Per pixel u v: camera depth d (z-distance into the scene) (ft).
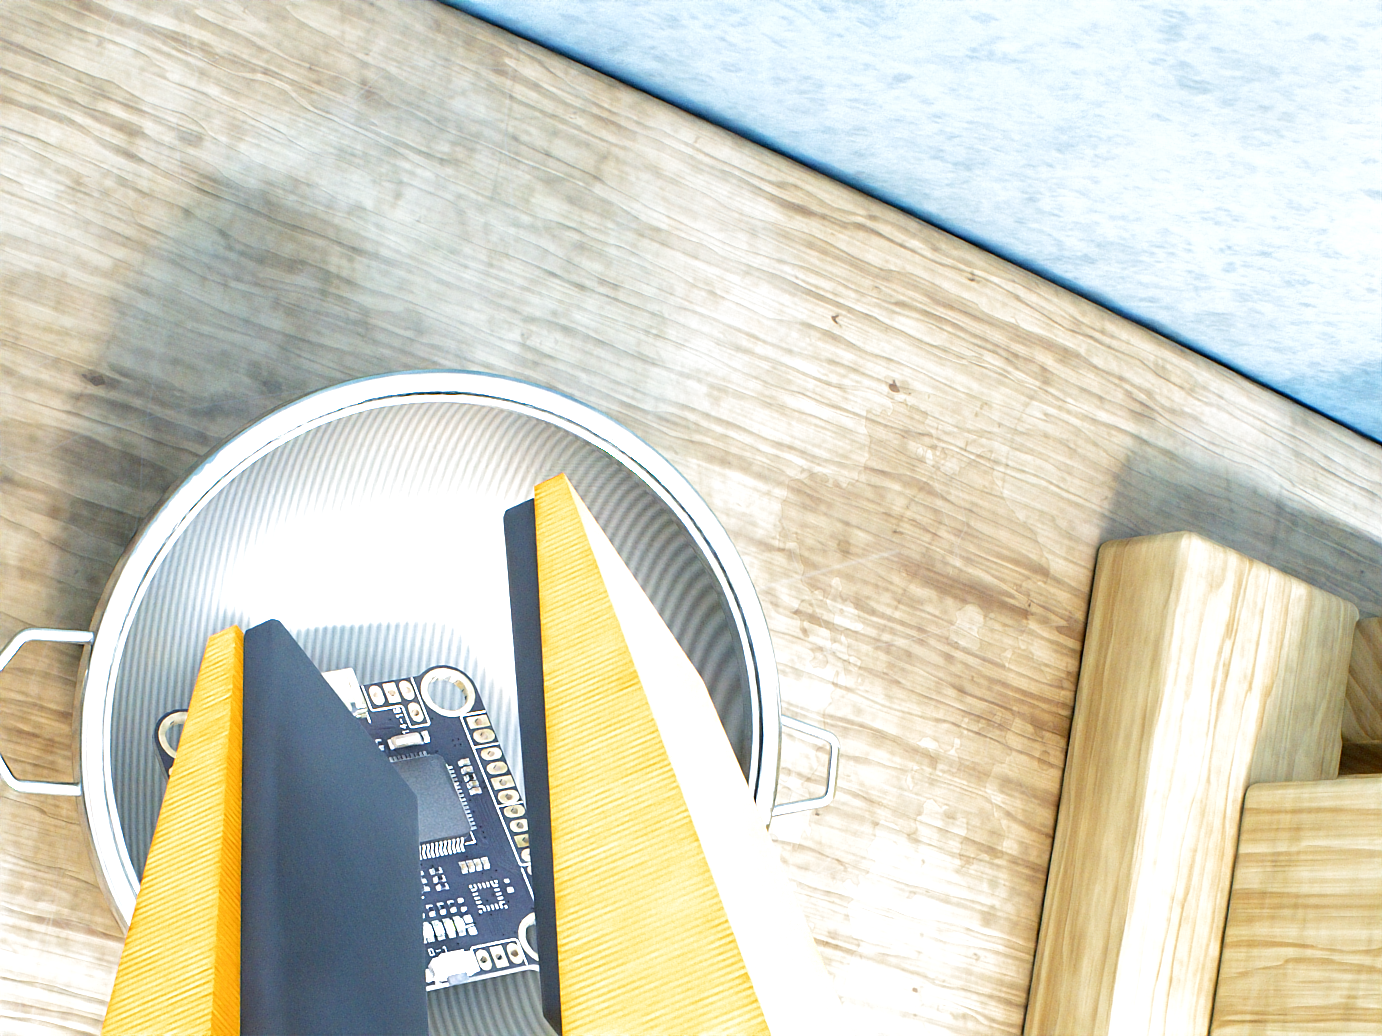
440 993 1.170
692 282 1.279
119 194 1.125
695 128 1.279
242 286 1.157
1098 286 1.422
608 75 1.280
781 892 0.468
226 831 0.466
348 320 1.184
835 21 1.188
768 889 0.455
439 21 1.204
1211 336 1.458
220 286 1.151
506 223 1.225
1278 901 1.356
